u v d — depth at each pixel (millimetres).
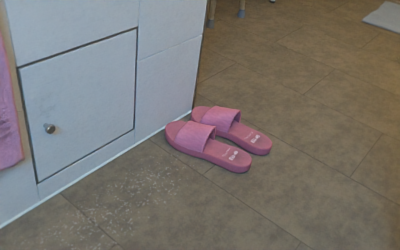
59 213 903
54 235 856
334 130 1294
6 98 690
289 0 2258
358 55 1780
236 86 1439
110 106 953
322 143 1231
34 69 732
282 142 1211
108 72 891
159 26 955
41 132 819
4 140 724
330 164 1156
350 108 1414
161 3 921
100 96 908
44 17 697
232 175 1070
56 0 699
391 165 1186
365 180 1119
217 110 1190
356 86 1549
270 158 1144
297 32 1904
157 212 939
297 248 906
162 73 1057
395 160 1208
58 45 749
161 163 1073
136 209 939
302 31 1921
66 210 912
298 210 998
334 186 1084
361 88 1541
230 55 1628
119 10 828
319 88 1501
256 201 1005
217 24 1863
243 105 1346
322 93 1474
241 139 1155
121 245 856
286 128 1271
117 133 1027
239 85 1447
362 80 1596
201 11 1063
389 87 1575
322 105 1407
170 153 1110
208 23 1807
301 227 956
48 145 852
